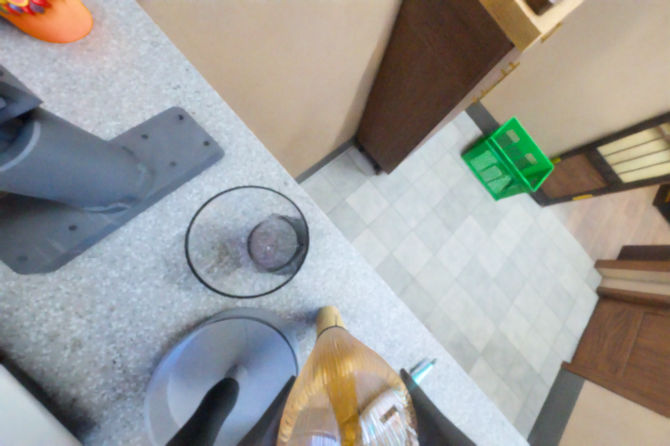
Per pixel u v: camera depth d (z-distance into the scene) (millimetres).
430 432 53
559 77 1015
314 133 730
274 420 59
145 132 144
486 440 179
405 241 1179
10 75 76
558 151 1221
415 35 528
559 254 1472
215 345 135
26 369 117
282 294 158
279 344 144
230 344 136
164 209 148
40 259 119
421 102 648
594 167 1110
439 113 627
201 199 155
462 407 179
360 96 756
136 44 162
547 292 1383
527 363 1246
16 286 122
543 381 1253
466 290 1226
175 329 138
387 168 1065
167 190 146
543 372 1264
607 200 1723
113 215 131
